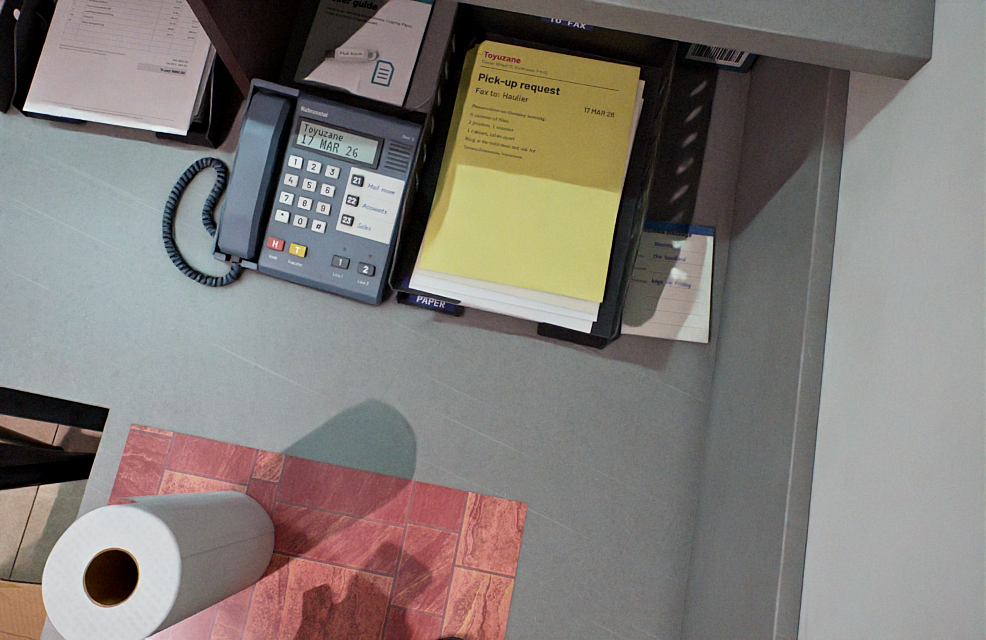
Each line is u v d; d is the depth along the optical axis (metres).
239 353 0.839
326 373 0.834
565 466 0.812
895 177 0.542
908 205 0.516
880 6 0.532
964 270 0.438
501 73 0.834
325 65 0.913
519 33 0.840
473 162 0.810
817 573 0.545
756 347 0.710
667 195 0.883
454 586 0.783
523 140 0.816
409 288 0.785
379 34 0.923
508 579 0.785
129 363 0.836
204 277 0.848
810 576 0.554
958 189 0.460
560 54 0.839
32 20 0.881
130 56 0.884
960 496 0.403
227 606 0.778
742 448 0.695
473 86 0.830
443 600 0.780
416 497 0.803
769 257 0.722
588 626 0.776
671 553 0.792
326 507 0.800
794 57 0.550
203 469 0.809
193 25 0.893
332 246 0.828
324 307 0.851
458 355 0.839
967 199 0.449
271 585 0.783
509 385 0.832
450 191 0.802
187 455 0.812
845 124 0.649
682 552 0.792
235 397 0.828
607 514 0.801
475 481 0.808
